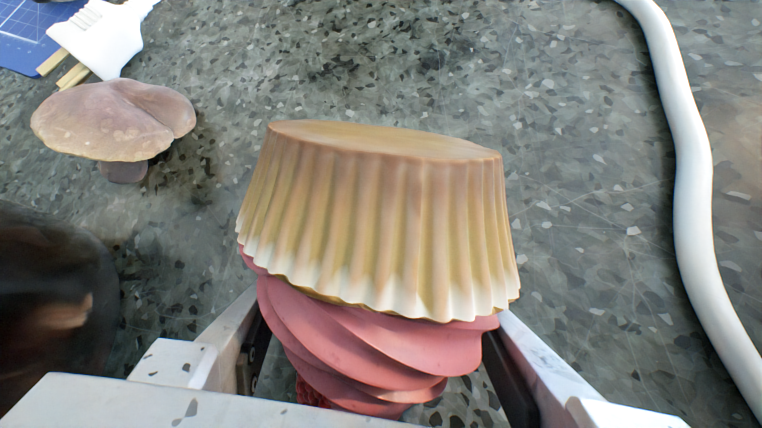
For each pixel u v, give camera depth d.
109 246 0.135
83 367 0.104
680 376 0.087
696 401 0.085
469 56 0.139
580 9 0.138
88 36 0.155
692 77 0.118
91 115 0.113
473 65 0.137
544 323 0.096
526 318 0.097
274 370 0.104
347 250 0.061
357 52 0.153
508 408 0.070
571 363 0.092
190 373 0.057
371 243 0.060
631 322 0.093
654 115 0.115
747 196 0.101
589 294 0.097
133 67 0.180
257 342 0.082
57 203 0.150
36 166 0.163
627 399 0.087
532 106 0.124
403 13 0.157
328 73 0.151
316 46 0.159
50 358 0.092
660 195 0.104
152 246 0.131
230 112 0.153
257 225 0.073
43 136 0.111
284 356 0.106
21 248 0.093
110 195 0.146
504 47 0.138
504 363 0.070
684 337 0.090
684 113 0.108
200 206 0.135
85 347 0.104
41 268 0.095
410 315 0.057
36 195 0.155
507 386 0.069
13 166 0.166
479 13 0.148
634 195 0.105
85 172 0.155
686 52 0.122
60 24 0.157
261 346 0.085
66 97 0.120
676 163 0.106
